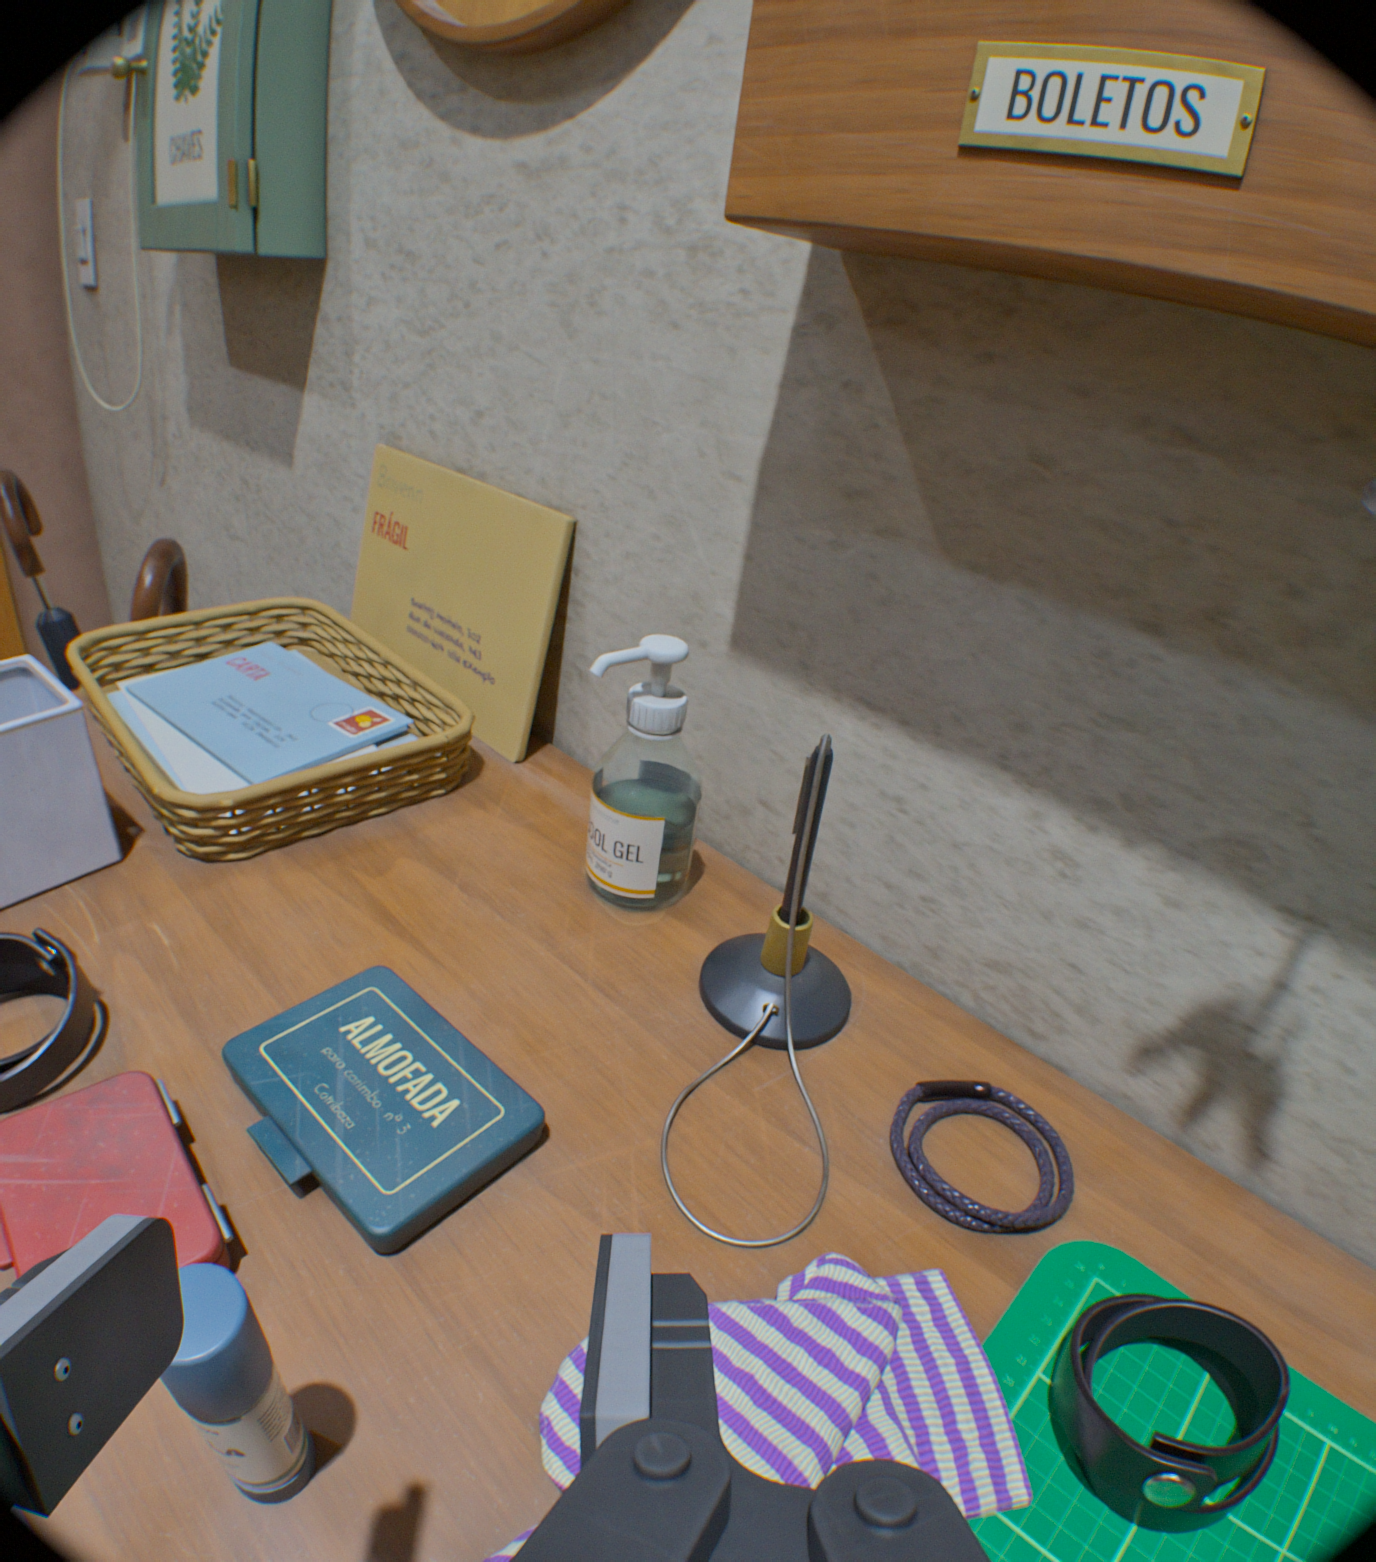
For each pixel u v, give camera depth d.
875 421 0.363
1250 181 0.187
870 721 0.416
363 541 0.653
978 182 0.232
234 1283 0.176
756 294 0.381
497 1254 0.289
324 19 0.516
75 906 0.399
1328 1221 0.331
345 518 0.714
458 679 0.596
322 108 0.552
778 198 0.277
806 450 0.392
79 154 0.956
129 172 0.844
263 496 0.819
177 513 1.018
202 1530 0.201
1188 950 0.343
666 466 0.453
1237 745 0.306
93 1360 0.089
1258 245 0.192
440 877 0.460
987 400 0.328
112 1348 0.093
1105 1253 0.314
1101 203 0.213
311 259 0.629
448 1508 0.220
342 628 0.632
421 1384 0.248
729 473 0.426
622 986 0.409
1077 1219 0.330
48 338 1.157
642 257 0.417
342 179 0.569
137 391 0.920
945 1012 0.424
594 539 0.509
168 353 0.893
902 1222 0.321
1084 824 0.358
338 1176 0.287
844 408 0.371
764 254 0.371
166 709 0.542
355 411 0.651
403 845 0.480
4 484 0.879
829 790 0.447
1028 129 0.216
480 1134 0.310
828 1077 0.378
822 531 0.400
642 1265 0.102
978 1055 0.401
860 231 0.263
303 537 0.783
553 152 0.432
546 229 0.454
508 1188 0.312
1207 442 0.280
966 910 0.413
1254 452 0.271
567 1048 0.372
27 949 0.325
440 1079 0.328
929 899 0.426
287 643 0.665
